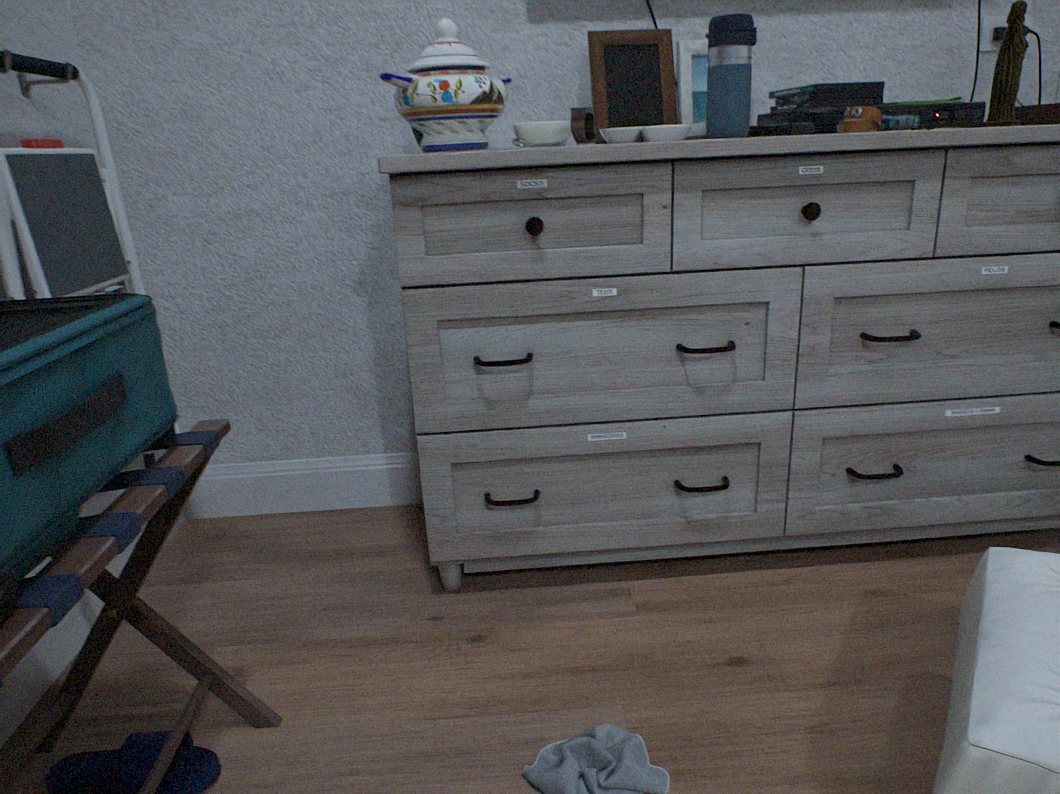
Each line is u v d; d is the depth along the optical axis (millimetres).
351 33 1524
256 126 1572
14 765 950
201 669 1107
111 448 757
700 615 1372
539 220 1201
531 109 1593
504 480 1381
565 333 1295
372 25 1522
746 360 1331
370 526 1767
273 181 1611
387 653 1311
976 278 1298
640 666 1246
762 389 1343
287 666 1289
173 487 832
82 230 1332
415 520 1786
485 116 1217
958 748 737
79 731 1158
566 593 1462
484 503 1394
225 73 1535
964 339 1342
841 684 1179
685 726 1111
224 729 1150
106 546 689
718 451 1387
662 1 1538
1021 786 699
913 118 1226
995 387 1369
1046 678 763
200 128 1567
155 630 1080
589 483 1393
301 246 1660
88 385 726
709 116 1227
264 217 1635
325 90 1557
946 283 1298
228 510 1847
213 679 1114
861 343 1333
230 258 1659
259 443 1808
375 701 1196
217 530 1784
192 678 1269
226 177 1602
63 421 651
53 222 1245
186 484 984
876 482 1429
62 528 677
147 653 1340
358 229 1655
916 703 1130
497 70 1564
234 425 1789
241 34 1513
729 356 1326
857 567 1496
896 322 1323
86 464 707
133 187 1598
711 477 1404
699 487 1367
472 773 1046
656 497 1411
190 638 1378
